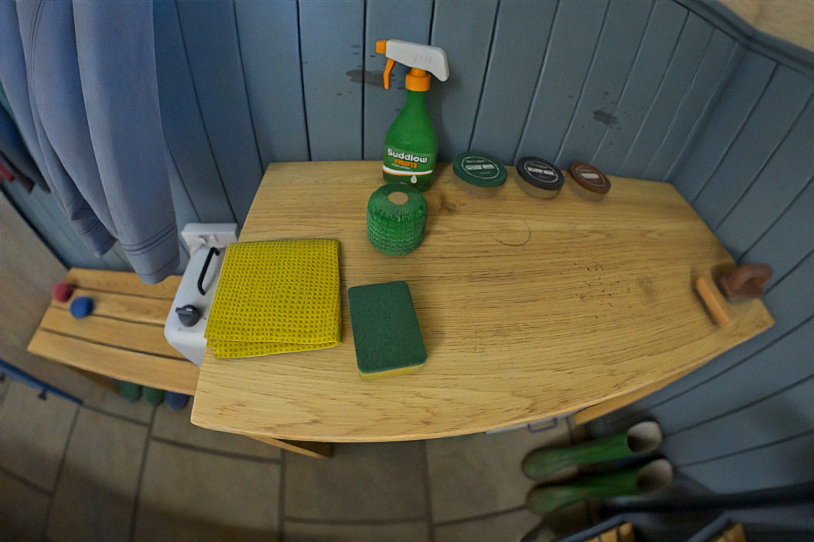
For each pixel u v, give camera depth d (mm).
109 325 585
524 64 422
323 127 490
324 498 706
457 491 743
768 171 336
